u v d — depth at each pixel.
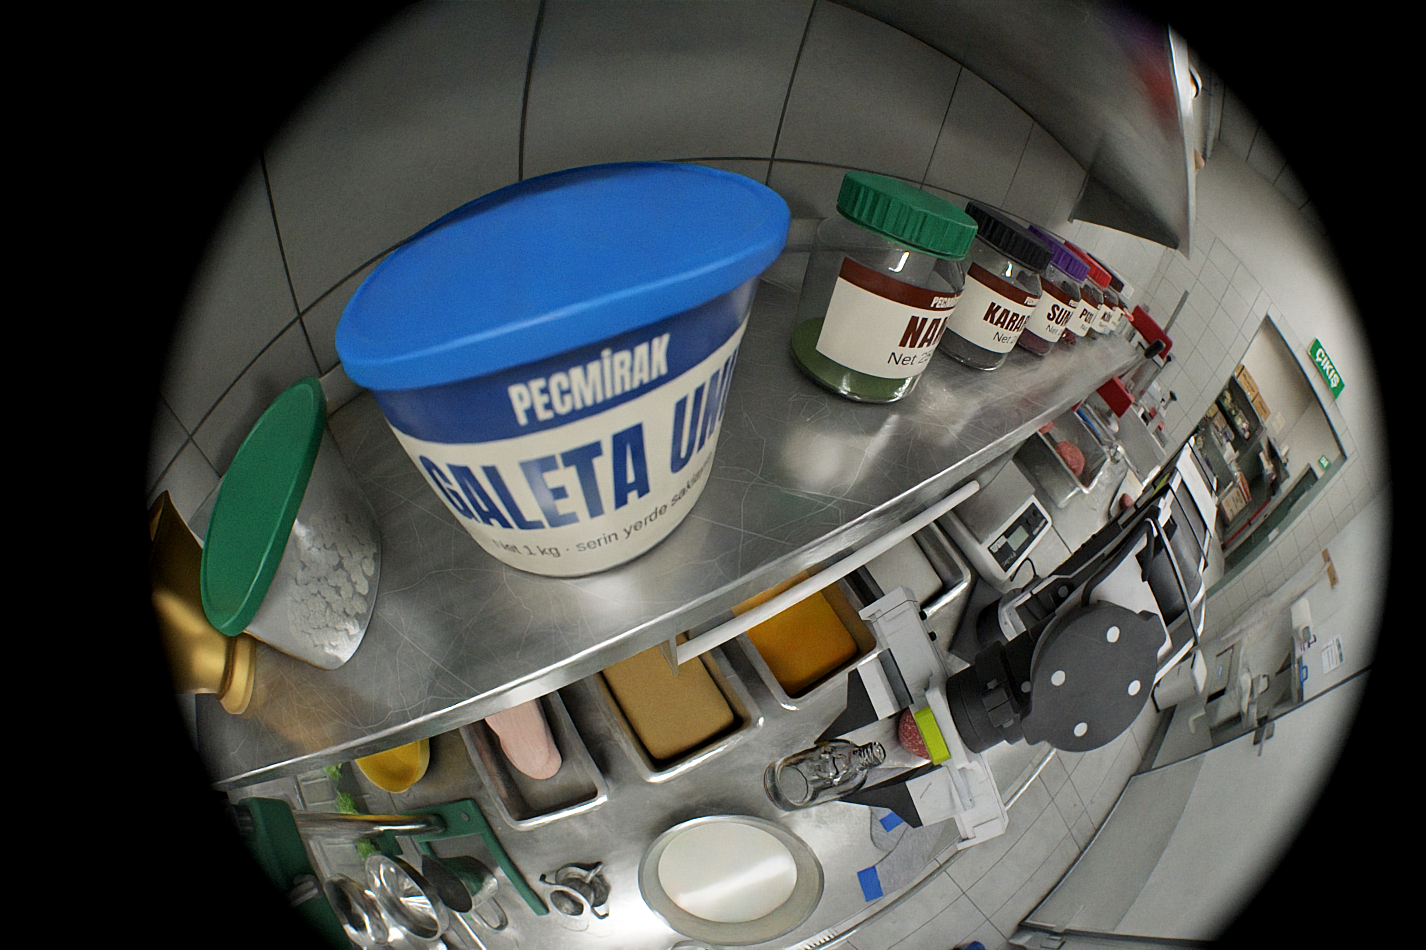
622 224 0.089
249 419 0.084
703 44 0.130
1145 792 0.926
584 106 0.144
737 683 0.466
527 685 0.137
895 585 0.609
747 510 0.194
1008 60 0.108
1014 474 0.751
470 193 0.150
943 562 0.626
